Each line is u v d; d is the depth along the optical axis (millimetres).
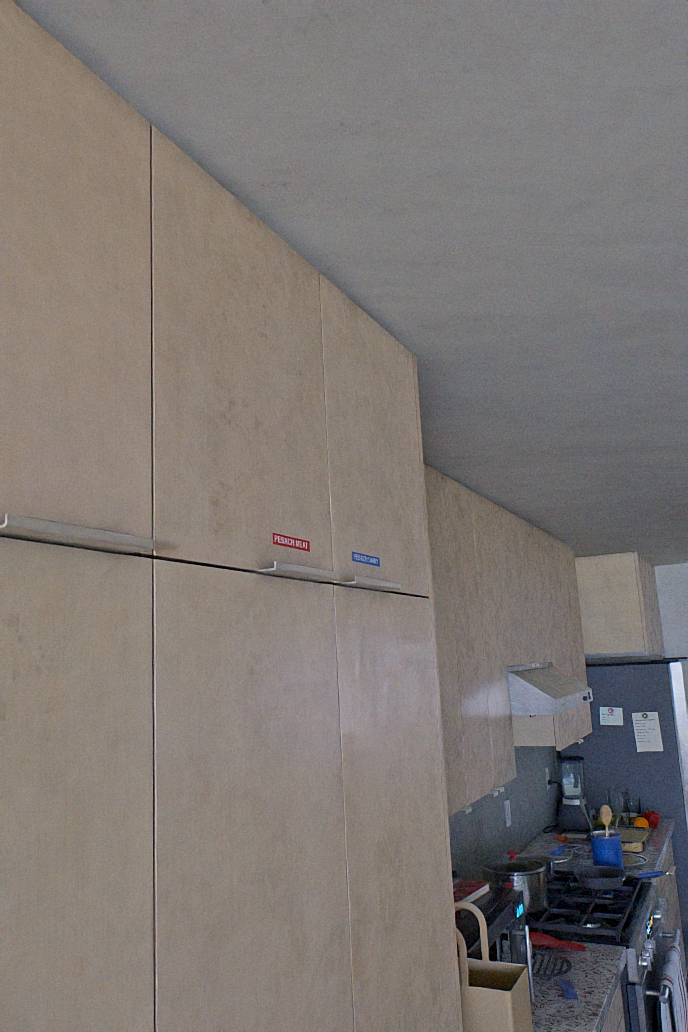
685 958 4276
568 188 1001
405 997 1106
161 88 795
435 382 1680
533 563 3421
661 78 816
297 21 721
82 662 644
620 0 715
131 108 796
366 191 986
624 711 4591
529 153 928
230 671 828
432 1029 1175
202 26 721
